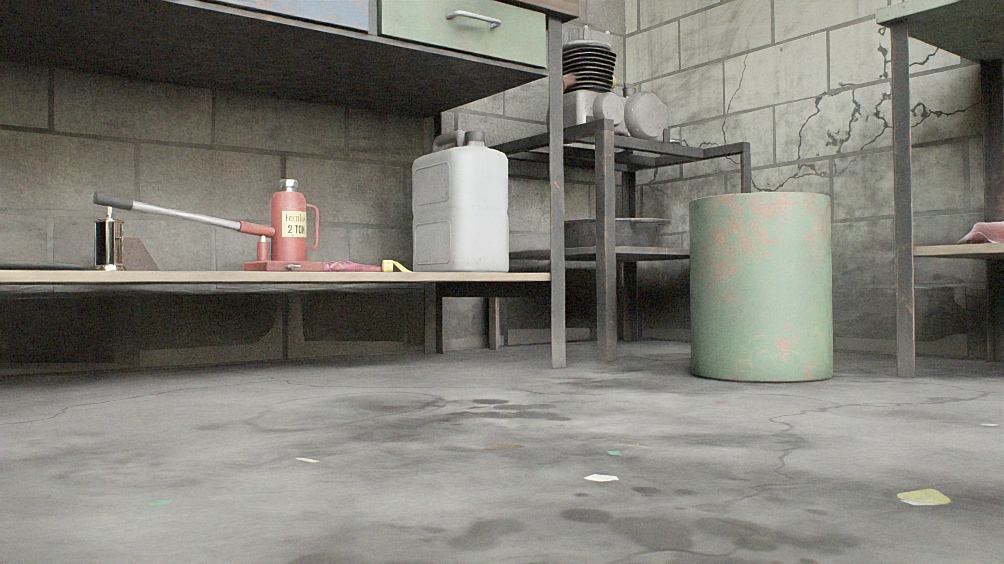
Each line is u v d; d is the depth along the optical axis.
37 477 0.785
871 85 2.115
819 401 1.258
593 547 0.564
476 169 1.837
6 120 1.693
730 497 0.693
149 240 1.866
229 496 0.711
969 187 1.916
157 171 1.880
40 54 1.597
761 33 2.387
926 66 1.996
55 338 1.744
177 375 1.735
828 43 2.214
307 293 2.103
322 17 1.471
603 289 1.990
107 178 1.813
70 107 1.769
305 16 1.451
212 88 1.892
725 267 1.537
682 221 2.634
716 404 1.241
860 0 2.136
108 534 0.600
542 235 2.592
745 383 1.503
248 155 2.013
